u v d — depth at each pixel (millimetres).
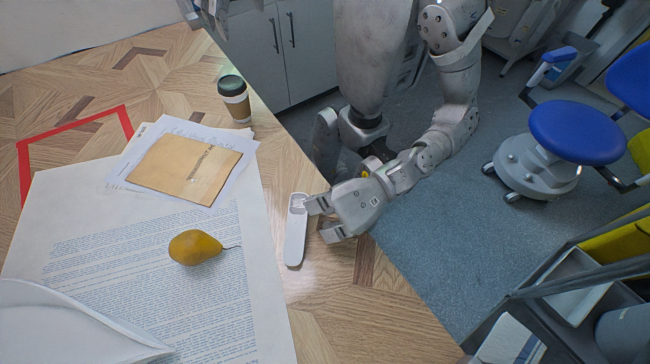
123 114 678
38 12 725
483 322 988
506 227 1373
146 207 536
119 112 682
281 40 1335
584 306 1009
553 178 1295
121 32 847
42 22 743
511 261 1280
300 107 1847
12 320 420
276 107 1637
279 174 580
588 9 1763
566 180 1282
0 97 712
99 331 403
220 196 549
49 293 413
